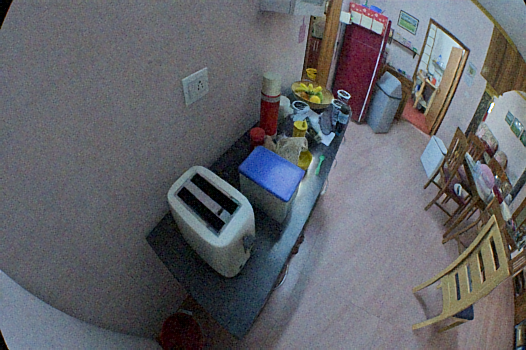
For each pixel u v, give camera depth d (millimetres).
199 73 542
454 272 782
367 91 2326
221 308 478
